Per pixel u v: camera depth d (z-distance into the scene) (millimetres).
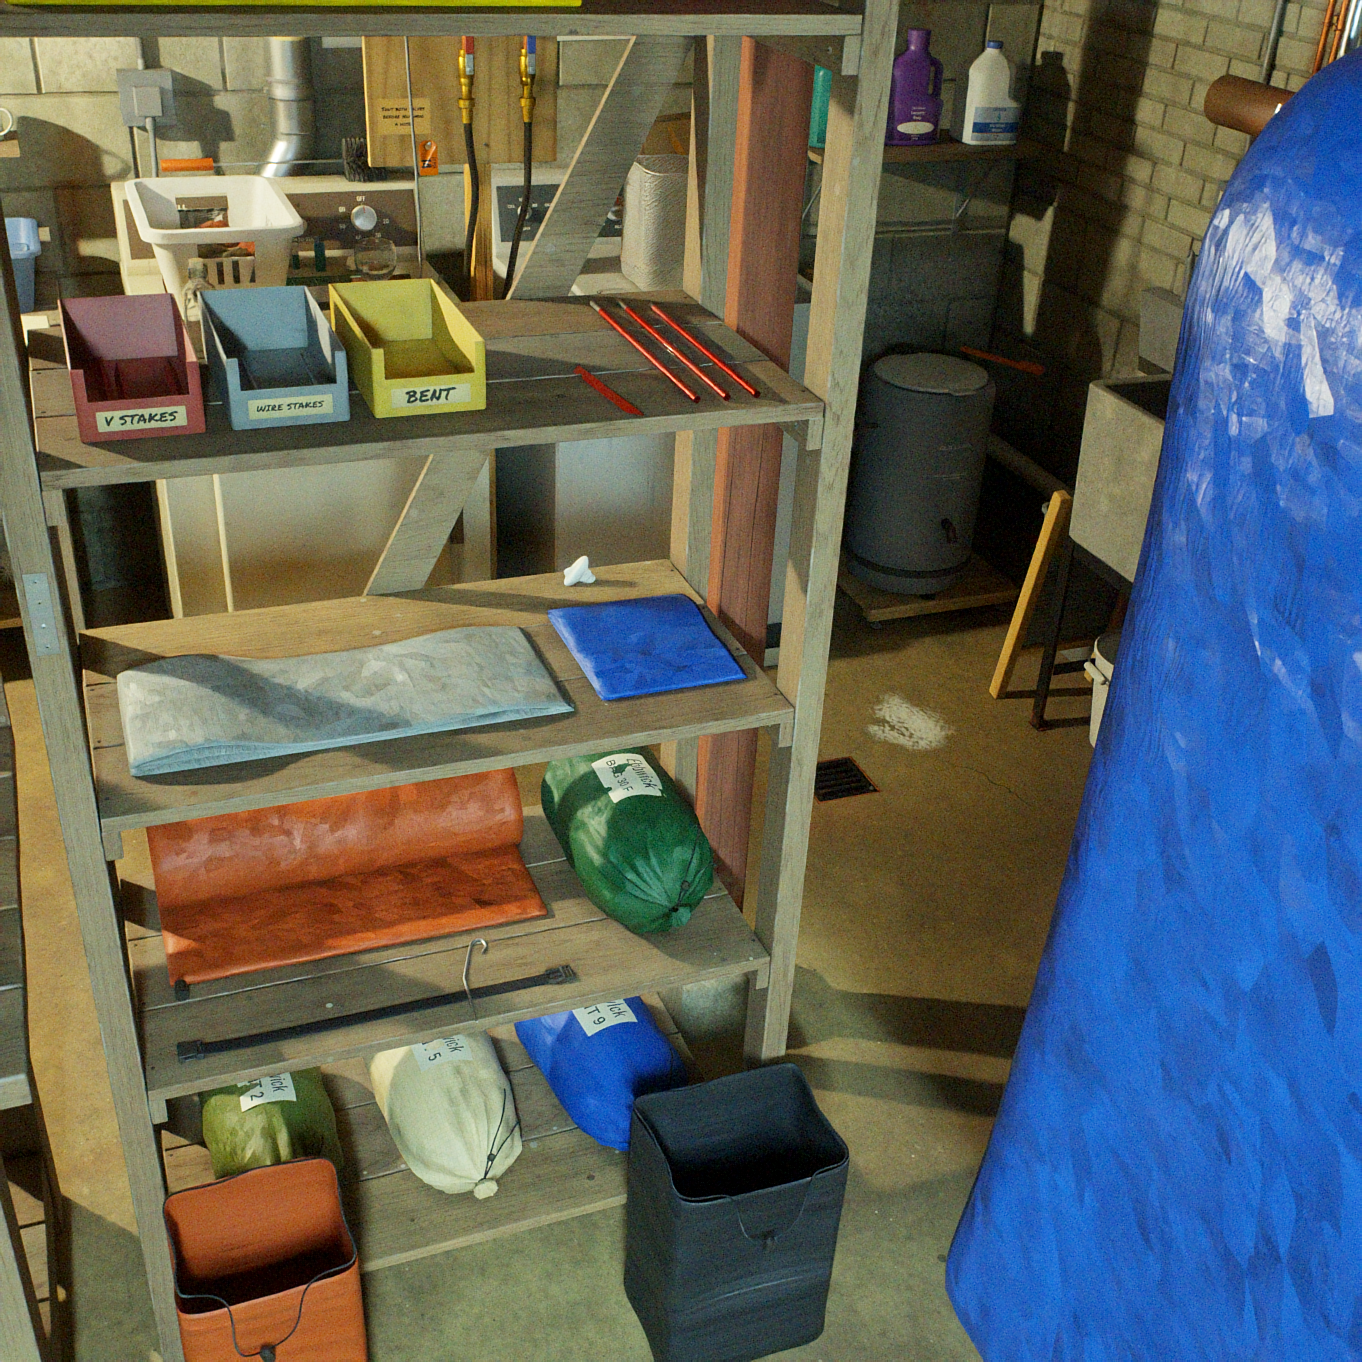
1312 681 770
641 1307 2285
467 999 2067
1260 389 776
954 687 3963
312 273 3603
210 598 3387
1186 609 861
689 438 2175
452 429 1634
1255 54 3606
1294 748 788
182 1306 2029
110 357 1750
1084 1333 1046
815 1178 2073
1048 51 4327
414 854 2248
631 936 2197
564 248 2030
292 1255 2060
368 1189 2299
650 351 1883
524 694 1937
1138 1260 980
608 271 3644
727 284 2208
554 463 3550
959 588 4297
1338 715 755
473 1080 2302
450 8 1446
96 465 1508
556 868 2323
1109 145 4153
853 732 3753
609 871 2146
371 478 3351
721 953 2175
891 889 3230
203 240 3055
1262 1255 853
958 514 4104
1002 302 4720
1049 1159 1075
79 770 1655
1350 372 721
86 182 3679
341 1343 1922
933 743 3727
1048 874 3302
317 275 3591
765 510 2373
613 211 3825
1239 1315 876
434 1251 2226
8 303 1420
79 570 4135
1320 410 739
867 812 3466
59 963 2910
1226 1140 880
